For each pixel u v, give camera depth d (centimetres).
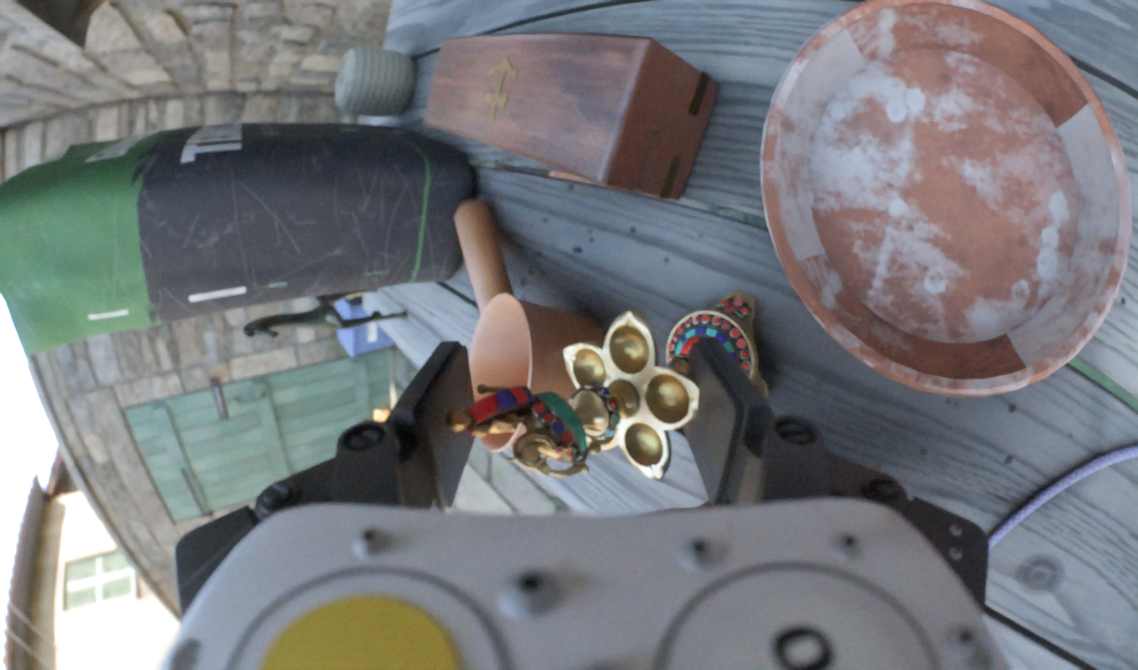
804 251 13.1
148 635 221.1
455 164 27.3
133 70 61.4
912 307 11.5
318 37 80.7
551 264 25.4
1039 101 5.8
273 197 18.9
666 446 11.7
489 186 28.5
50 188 8.3
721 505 9.0
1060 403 7.7
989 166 8.2
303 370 232.7
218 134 18.9
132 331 138.5
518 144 16.9
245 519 5.9
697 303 18.9
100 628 182.7
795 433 7.4
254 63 94.1
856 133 11.5
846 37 9.4
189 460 185.3
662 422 11.7
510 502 202.9
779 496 5.7
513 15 23.3
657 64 12.3
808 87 11.3
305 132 23.4
